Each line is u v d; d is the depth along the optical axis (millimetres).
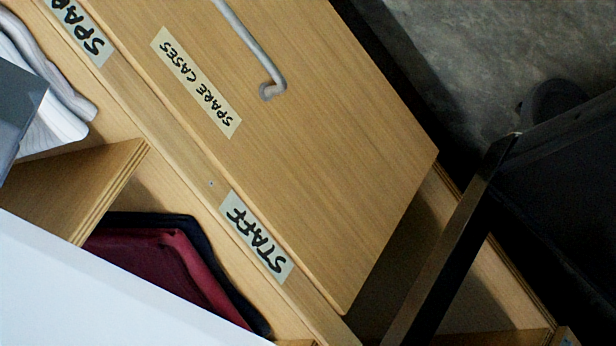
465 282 2282
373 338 2513
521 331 2297
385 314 2444
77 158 1868
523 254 2320
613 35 1945
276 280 1895
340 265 1959
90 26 1745
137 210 1923
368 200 2006
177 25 1821
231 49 1874
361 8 2130
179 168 1812
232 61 1873
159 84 1793
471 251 1910
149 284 137
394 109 2058
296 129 1933
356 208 1990
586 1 1926
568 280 2351
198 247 1882
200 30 1844
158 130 1796
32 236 133
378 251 2008
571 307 2386
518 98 2113
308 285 1930
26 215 1834
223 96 1858
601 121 1761
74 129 1766
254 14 1906
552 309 2354
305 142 1941
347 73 2006
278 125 1913
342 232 1968
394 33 2135
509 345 2290
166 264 1906
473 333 2364
